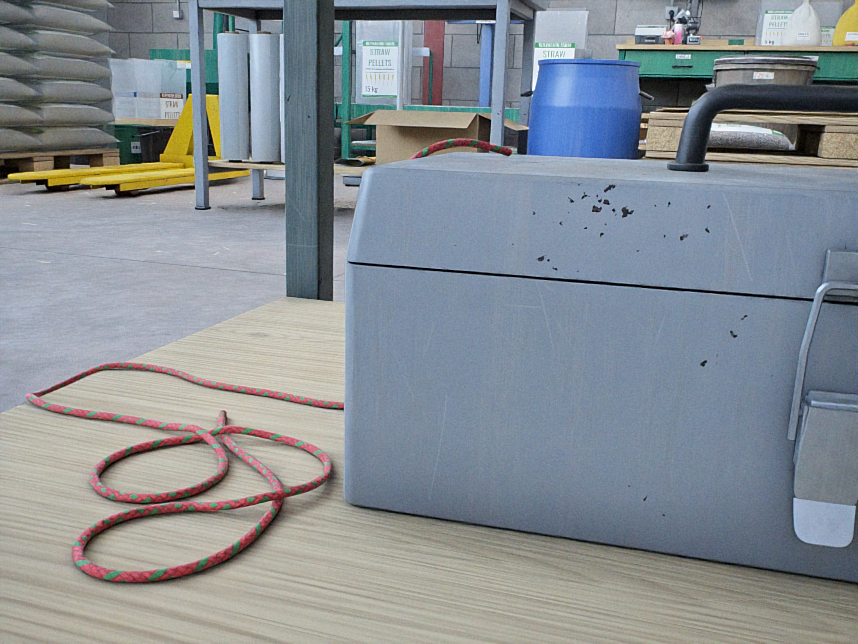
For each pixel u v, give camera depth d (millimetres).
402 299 393
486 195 377
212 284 1993
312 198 866
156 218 3088
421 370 399
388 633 326
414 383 401
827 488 350
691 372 366
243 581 358
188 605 340
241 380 619
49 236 2608
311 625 329
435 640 322
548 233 371
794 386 356
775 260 349
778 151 3279
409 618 336
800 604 355
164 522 406
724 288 355
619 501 388
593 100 2868
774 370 357
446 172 382
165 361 658
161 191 4024
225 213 3293
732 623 340
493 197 376
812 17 5472
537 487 397
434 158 476
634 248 362
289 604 343
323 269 893
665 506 383
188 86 6367
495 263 378
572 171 405
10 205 3322
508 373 388
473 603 348
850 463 345
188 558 375
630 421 378
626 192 361
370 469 418
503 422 394
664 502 383
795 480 353
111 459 467
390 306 395
